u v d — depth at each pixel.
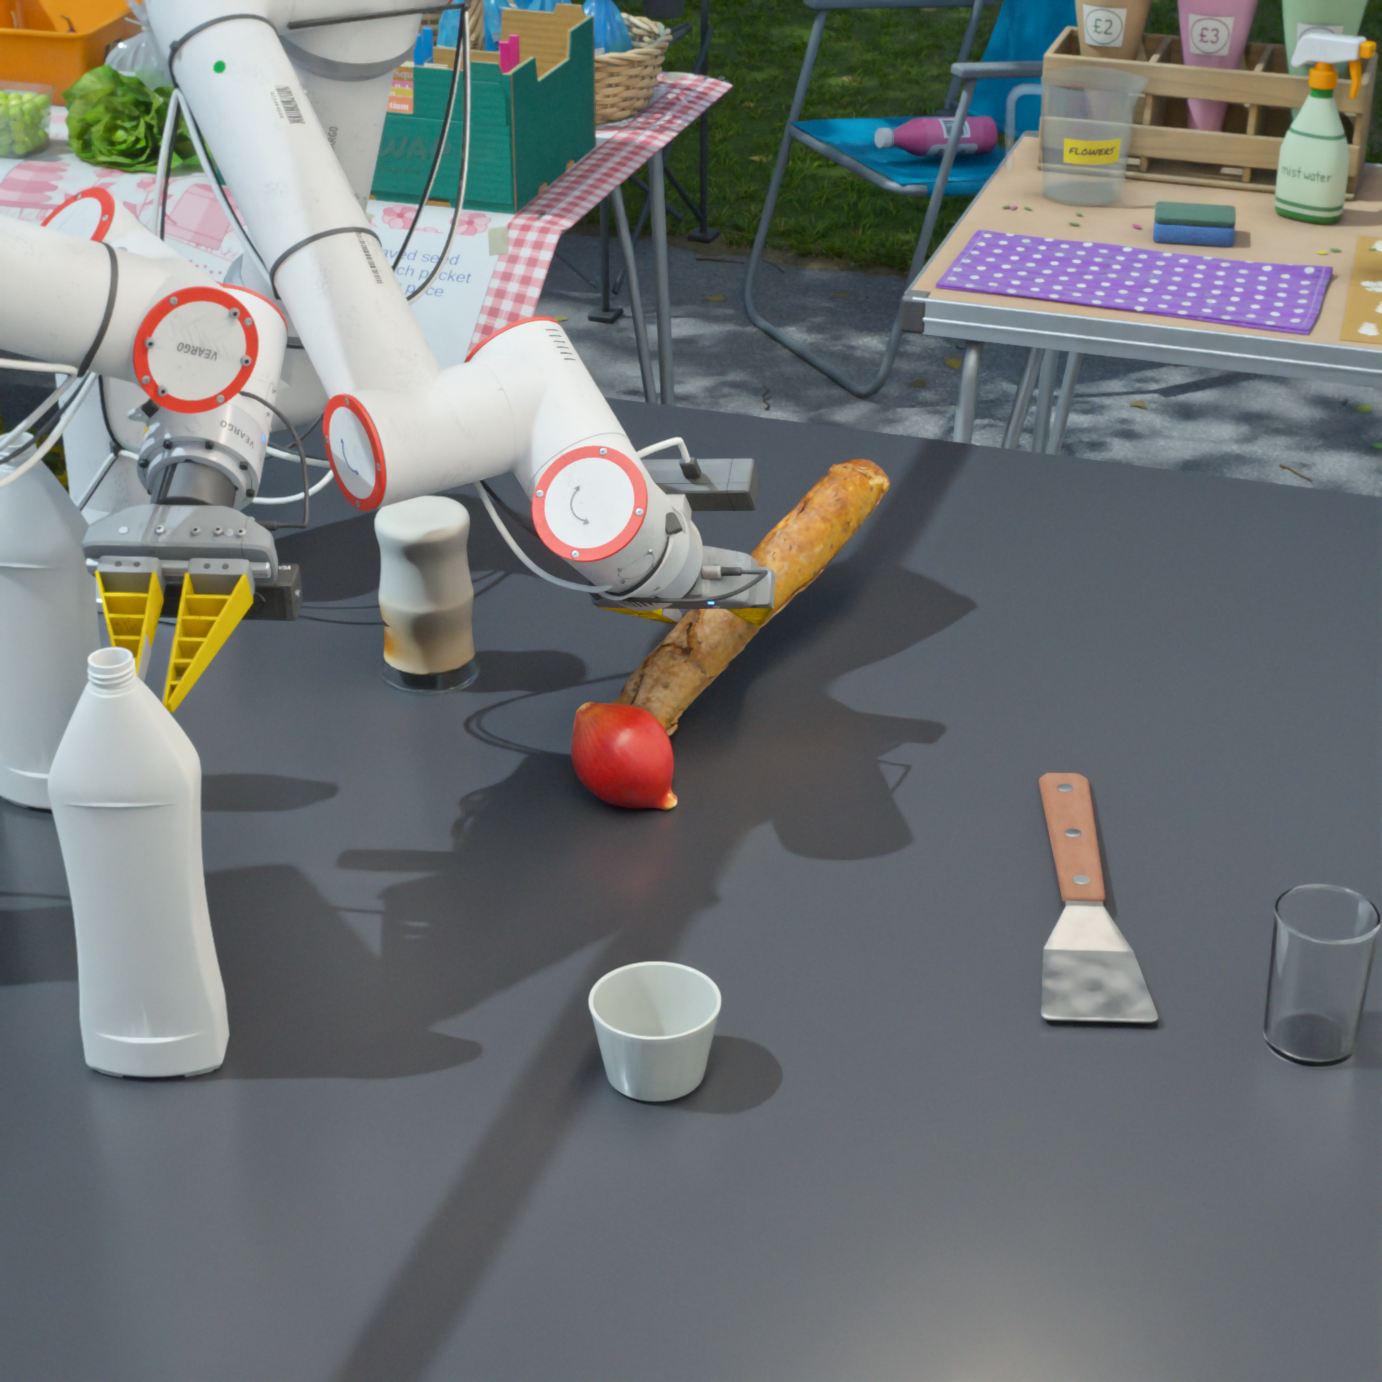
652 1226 1.464
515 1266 1.434
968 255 2.994
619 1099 1.567
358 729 1.967
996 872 1.791
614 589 1.760
